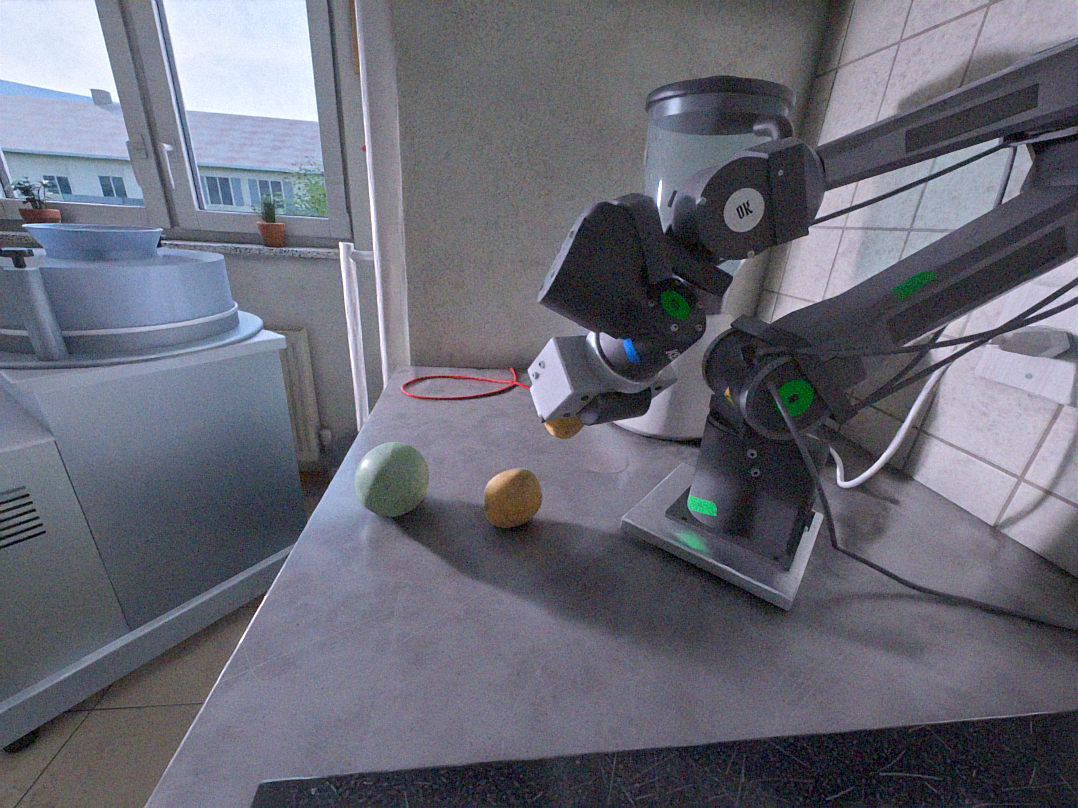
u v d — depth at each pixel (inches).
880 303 11.45
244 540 50.18
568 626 11.15
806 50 24.90
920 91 19.21
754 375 11.38
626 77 24.46
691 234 10.84
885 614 12.14
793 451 12.35
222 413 44.79
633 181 26.55
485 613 11.36
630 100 24.91
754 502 13.11
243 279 64.85
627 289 10.86
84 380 34.89
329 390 72.70
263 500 50.83
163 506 42.55
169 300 39.29
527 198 26.27
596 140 25.49
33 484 34.65
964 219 17.39
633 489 17.17
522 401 24.81
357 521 14.39
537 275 28.06
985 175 16.68
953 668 10.70
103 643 41.33
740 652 10.76
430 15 22.49
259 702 8.98
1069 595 13.25
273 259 64.27
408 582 12.15
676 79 24.76
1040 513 14.90
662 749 8.40
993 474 16.29
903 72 20.01
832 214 12.36
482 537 14.05
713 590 12.57
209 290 42.75
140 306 37.72
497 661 10.14
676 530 13.97
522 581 12.44
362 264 65.85
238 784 7.69
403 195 25.50
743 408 11.76
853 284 22.59
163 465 41.67
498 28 23.00
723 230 10.31
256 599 55.02
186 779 7.70
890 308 11.33
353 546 13.32
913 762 8.45
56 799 35.65
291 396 68.60
